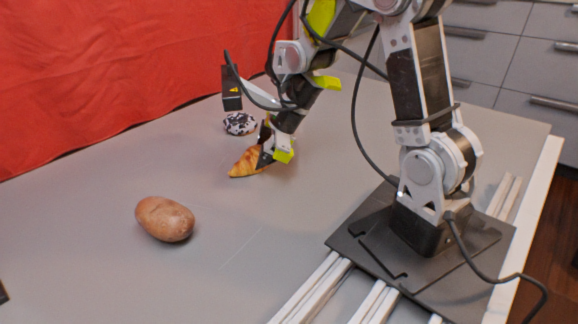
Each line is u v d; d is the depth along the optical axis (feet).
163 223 1.543
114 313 1.349
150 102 2.681
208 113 2.835
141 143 2.450
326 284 1.328
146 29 2.474
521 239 1.633
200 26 2.800
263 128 2.154
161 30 2.597
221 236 1.680
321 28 1.401
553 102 5.173
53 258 1.588
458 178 1.150
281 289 1.423
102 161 2.265
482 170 2.087
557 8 4.694
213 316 1.330
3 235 1.719
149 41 2.523
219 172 2.131
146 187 2.020
